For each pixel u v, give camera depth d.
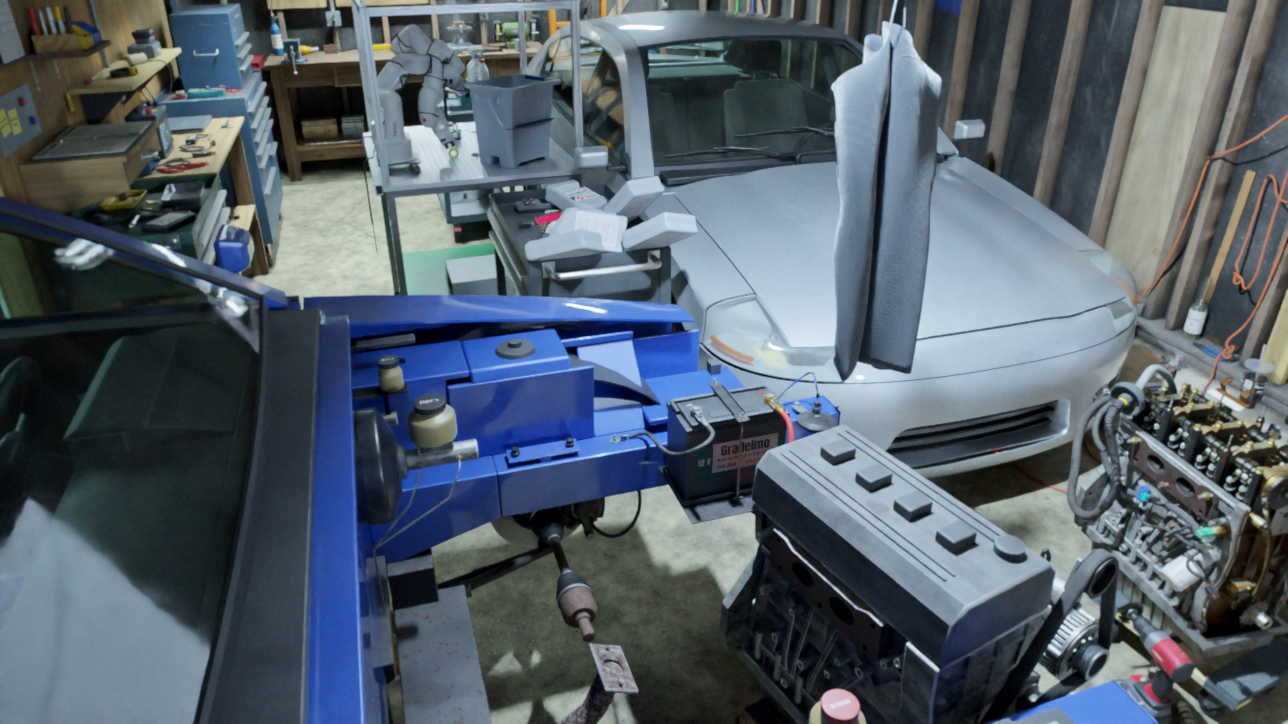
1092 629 1.505
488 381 1.815
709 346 2.748
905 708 1.380
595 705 1.596
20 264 2.651
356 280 4.853
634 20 4.378
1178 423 2.155
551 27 7.156
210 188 3.508
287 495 1.199
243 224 4.437
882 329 1.903
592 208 3.086
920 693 1.319
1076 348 2.760
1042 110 4.292
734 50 5.772
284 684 0.900
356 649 1.000
